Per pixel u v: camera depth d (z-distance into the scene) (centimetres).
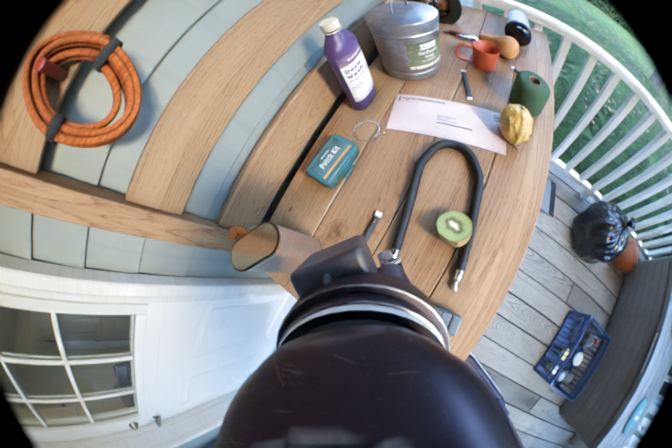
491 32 28.4
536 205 24.5
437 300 29.8
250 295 56.5
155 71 15.4
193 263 39.4
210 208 36.5
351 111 41.2
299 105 36.4
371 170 37.4
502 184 27.6
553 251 76.9
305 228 40.9
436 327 6.1
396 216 34.4
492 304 26.1
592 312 55.3
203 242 33.2
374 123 38.6
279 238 24.5
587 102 57.2
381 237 35.0
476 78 30.6
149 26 9.4
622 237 31.7
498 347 83.4
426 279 31.0
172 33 12.9
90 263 18.4
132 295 24.7
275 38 23.1
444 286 29.7
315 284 7.9
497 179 28.1
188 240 30.2
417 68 32.5
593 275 59.3
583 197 66.4
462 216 27.4
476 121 30.0
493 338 85.8
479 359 86.6
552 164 73.5
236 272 52.3
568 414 37.5
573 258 69.2
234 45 19.4
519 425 61.4
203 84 20.2
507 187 27.2
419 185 33.5
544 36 19.6
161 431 50.7
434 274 30.7
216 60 19.2
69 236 13.5
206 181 33.3
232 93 24.7
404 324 5.9
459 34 32.0
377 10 24.7
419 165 32.4
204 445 86.4
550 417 50.7
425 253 31.7
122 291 22.7
